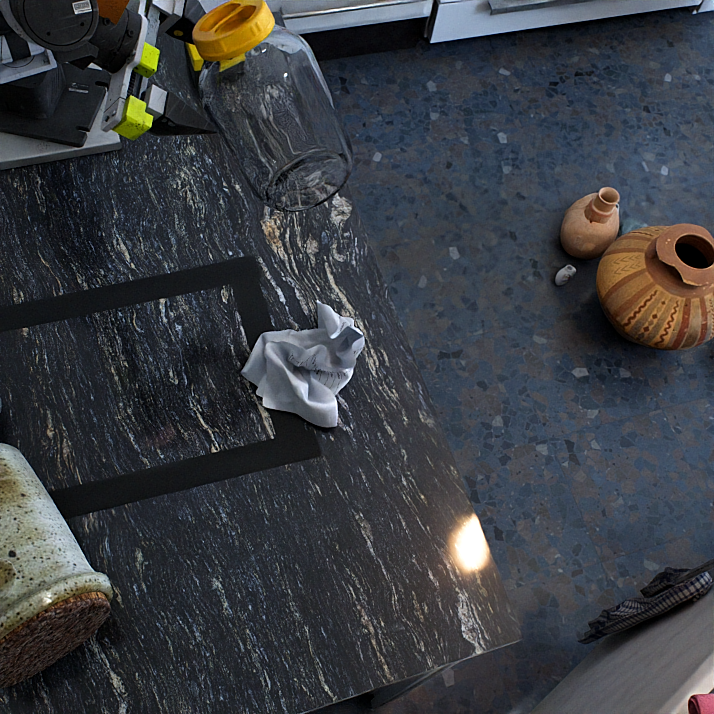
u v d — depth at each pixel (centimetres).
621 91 250.4
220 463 93.4
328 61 243.9
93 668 82.9
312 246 107.4
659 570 186.2
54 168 108.8
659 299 188.6
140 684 82.6
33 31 60.7
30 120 108.6
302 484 93.3
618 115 245.9
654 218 230.2
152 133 73.6
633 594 183.2
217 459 93.6
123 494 90.8
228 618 86.2
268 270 105.1
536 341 209.1
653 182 235.9
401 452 96.1
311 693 83.8
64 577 74.2
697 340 192.4
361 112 236.5
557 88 248.3
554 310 213.7
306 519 91.6
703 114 249.5
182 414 95.5
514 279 216.6
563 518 189.3
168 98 71.6
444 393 200.2
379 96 239.9
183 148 112.3
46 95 106.4
